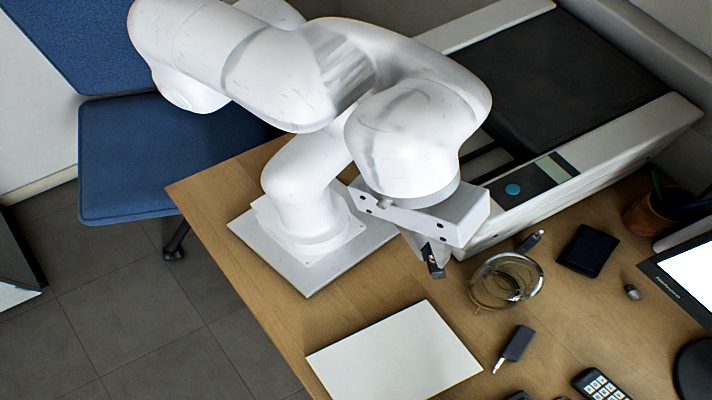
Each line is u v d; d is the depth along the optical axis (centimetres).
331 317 85.6
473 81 40.2
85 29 117.9
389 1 142.3
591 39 80.9
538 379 80.2
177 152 133.1
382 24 154.6
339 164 67.7
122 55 127.0
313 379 81.4
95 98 155.2
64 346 156.9
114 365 153.9
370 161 39.0
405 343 81.4
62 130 160.5
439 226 45.3
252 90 40.3
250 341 155.6
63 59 125.7
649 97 75.8
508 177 70.4
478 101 40.0
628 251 88.7
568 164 70.9
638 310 84.3
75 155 173.7
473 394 79.6
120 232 172.9
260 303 87.0
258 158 99.5
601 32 83.2
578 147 72.1
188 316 159.6
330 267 87.7
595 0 80.4
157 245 170.3
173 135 135.5
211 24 41.0
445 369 79.5
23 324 160.3
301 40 40.4
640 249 88.8
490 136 81.3
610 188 94.0
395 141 36.6
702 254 65.1
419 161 37.7
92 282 165.5
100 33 119.9
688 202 84.3
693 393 77.3
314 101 39.7
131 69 132.0
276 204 71.6
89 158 133.2
